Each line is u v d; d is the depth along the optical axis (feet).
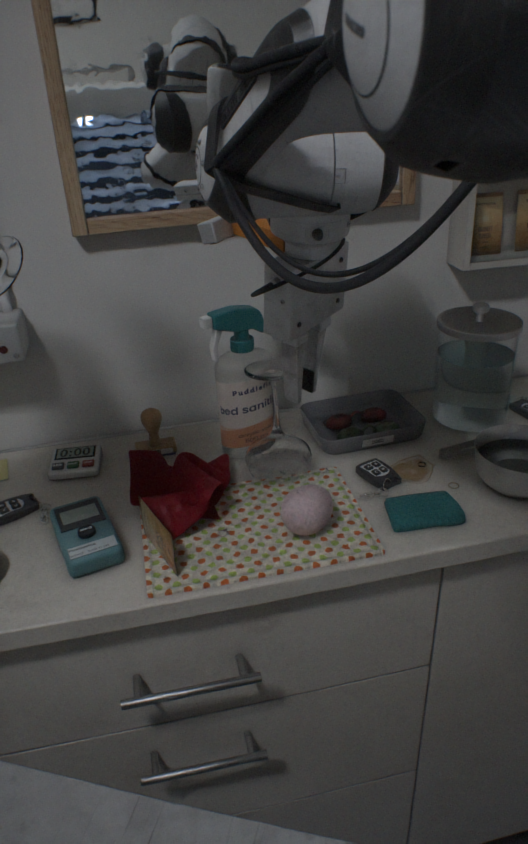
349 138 1.781
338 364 3.561
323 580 2.445
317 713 2.926
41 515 2.805
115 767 2.810
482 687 3.109
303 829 3.378
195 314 3.253
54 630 2.283
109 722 2.664
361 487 2.903
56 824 1.802
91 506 2.711
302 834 1.750
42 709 2.548
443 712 3.137
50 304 3.073
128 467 3.146
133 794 1.873
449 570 2.664
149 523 2.517
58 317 3.111
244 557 2.509
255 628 2.581
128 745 2.758
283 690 2.798
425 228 1.251
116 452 3.275
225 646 2.593
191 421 3.533
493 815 3.761
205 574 2.435
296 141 1.762
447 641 2.881
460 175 0.698
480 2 0.532
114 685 2.567
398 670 2.903
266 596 2.421
